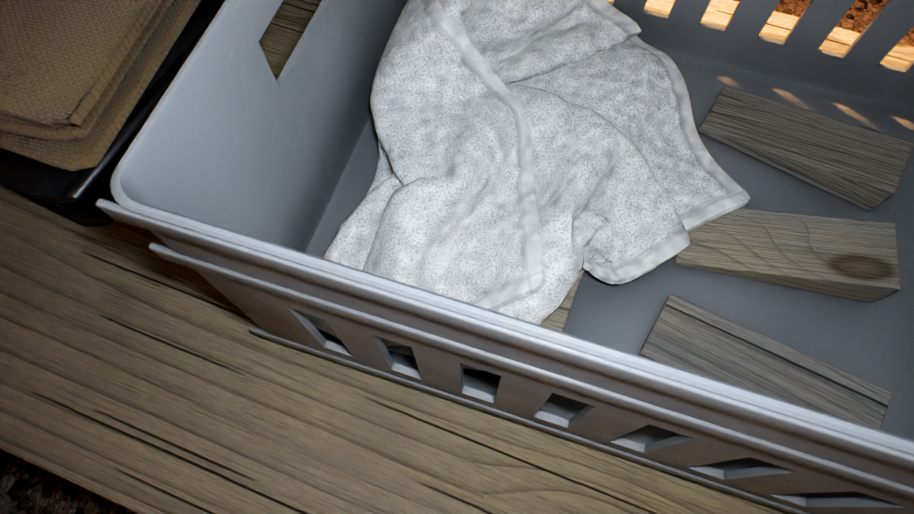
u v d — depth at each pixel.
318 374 0.351
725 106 0.405
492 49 0.406
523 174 0.356
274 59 0.450
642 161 0.347
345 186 0.392
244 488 0.326
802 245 0.349
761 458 0.222
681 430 0.223
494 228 0.339
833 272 0.339
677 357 0.333
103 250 0.386
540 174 0.358
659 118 0.387
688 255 0.360
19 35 0.342
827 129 0.382
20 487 0.583
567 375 0.204
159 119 0.210
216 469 0.330
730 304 0.355
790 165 0.382
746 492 0.299
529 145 0.360
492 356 0.210
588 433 0.293
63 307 0.370
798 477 0.231
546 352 0.181
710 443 0.227
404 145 0.348
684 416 0.201
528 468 0.328
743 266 0.351
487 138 0.337
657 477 0.325
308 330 0.287
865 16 0.818
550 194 0.344
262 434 0.337
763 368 0.322
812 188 0.387
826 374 0.315
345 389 0.347
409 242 0.318
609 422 0.253
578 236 0.324
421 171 0.344
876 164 0.364
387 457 0.331
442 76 0.364
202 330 0.363
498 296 0.310
